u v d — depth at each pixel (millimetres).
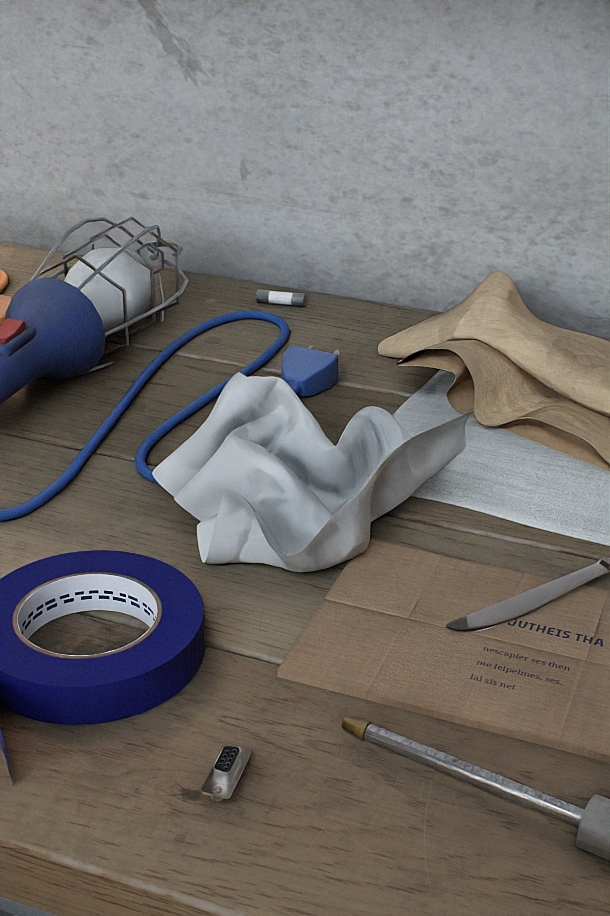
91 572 660
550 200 949
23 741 584
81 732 589
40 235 1125
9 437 829
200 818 544
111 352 921
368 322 995
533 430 843
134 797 554
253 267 1063
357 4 935
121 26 1010
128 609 664
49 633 653
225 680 623
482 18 908
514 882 517
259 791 558
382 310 1016
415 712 604
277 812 548
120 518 747
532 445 828
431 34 926
